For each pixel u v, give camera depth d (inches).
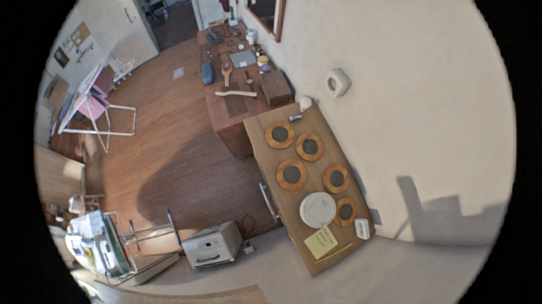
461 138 4.20
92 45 26.09
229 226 36.42
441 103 5.37
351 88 14.22
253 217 46.99
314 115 21.54
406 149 9.74
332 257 14.60
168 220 42.21
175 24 90.84
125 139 50.57
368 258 12.08
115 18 27.25
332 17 11.40
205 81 27.95
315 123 21.08
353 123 16.05
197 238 27.06
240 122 26.74
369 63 10.53
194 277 20.64
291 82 27.77
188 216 44.19
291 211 16.63
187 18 94.80
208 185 49.25
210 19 73.10
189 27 86.86
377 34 8.13
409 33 5.47
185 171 49.94
